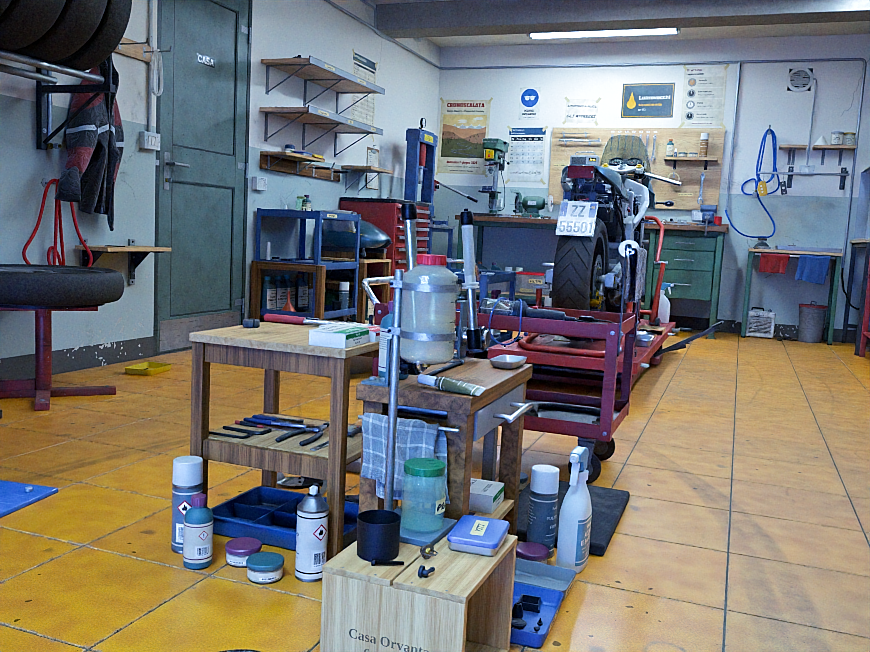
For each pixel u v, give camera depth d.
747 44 6.864
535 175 7.598
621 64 7.209
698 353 5.613
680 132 7.088
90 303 3.080
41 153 3.534
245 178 4.981
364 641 1.233
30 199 3.501
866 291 5.846
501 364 1.788
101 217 3.896
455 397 1.469
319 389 3.684
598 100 7.336
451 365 1.761
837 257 6.460
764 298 6.996
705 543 2.019
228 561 1.741
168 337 4.438
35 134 3.495
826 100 6.693
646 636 1.525
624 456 2.802
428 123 7.691
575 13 5.890
